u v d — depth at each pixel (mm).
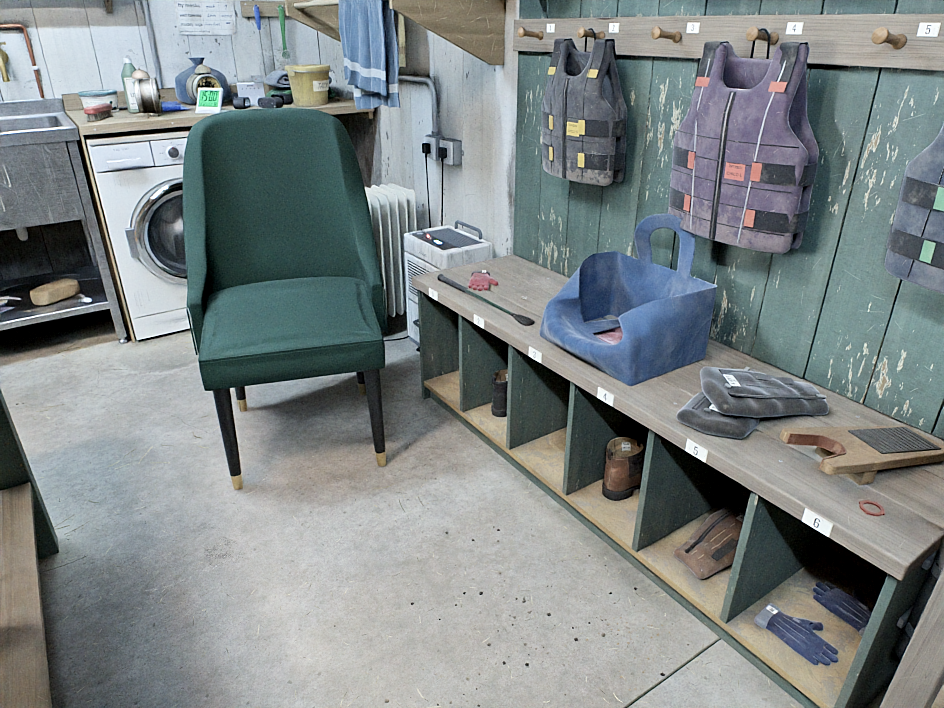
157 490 1886
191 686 1316
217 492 1878
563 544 1684
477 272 2121
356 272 2123
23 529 1396
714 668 1350
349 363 1772
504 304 1921
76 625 1451
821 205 1361
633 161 1763
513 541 1695
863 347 1363
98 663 1363
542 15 1909
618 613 1482
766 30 1302
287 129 1993
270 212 2044
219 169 1956
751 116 1303
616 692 1303
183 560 1635
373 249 2041
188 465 1996
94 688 1310
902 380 1312
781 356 1533
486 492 1876
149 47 2924
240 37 3117
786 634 1314
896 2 1151
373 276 1978
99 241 2576
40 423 2211
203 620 1467
